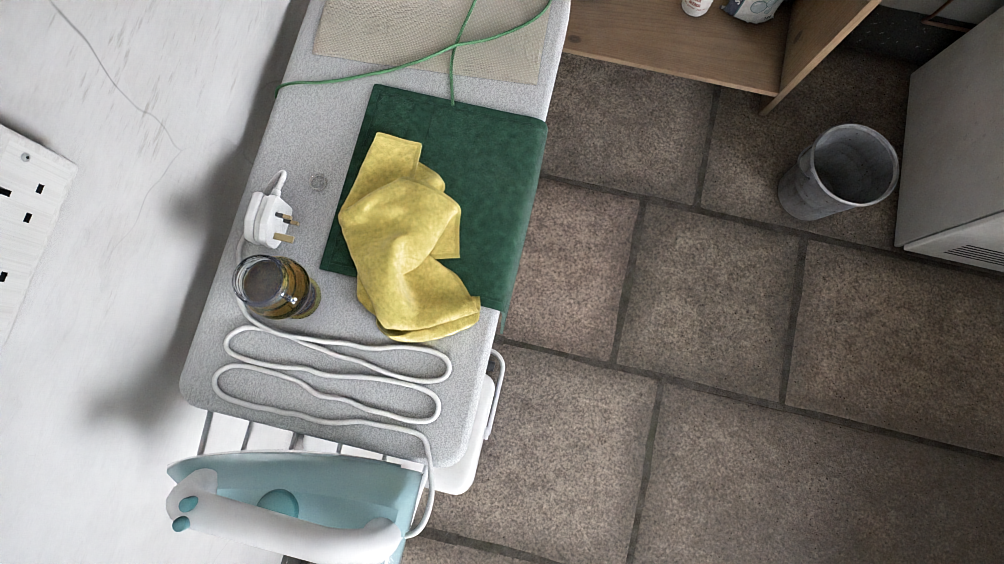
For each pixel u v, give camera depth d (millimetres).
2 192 349
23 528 467
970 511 1368
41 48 385
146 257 540
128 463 588
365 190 615
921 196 1416
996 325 1460
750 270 1490
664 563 1345
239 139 653
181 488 464
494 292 599
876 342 1451
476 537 1357
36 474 468
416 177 621
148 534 657
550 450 1396
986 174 1223
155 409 613
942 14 1438
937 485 1381
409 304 575
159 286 570
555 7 673
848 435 1405
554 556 1348
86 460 525
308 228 618
